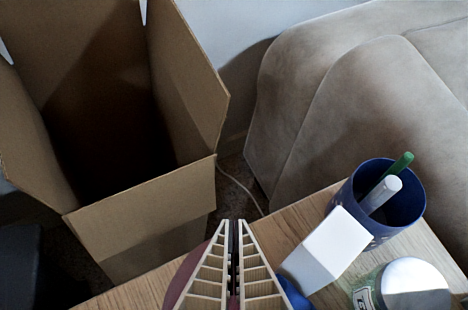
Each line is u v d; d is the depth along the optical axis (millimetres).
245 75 1058
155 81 788
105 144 948
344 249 371
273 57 864
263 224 518
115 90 804
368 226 439
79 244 1225
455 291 497
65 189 667
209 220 1291
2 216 1085
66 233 1238
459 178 532
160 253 900
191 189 623
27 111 601
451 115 568
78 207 760
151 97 879
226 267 164
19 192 1026
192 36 532
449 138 552
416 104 572
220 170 1361
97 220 570
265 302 145
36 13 588
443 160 543
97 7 626
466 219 522
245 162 1397
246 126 1318
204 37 859
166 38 622
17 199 1049
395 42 618
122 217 590
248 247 182
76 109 799
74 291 1019
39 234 681
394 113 579
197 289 156
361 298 437
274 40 887
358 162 669
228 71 1006
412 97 577
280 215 526
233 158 1401
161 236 802
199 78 554
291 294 415
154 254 884
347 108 644
